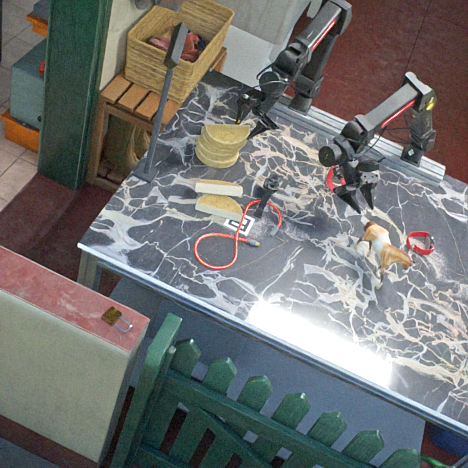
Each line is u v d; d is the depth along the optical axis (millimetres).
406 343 1877
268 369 2499
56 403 2021
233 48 3446
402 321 1925
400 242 2136
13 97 3035
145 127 2847
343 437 2398
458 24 5253
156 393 1873
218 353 2370
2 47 3657
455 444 2694
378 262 2053
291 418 1814
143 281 1843
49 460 2317
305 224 2077
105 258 1812
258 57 3430
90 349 1754
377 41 4755
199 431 2033
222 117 2307
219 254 1909
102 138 3006
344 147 1930
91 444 2121
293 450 1865
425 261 2109
